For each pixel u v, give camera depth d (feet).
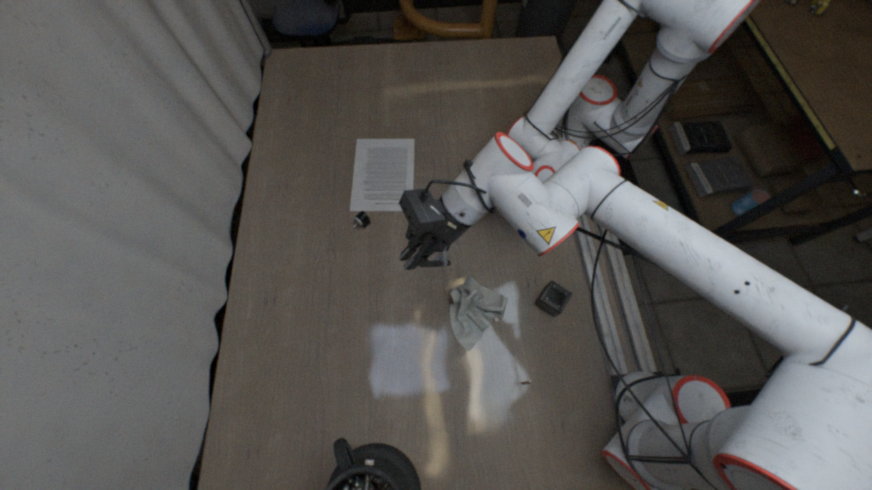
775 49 4.475
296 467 2.942
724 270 1.484
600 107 3.419
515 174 1.728
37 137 1.884
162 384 2.642
